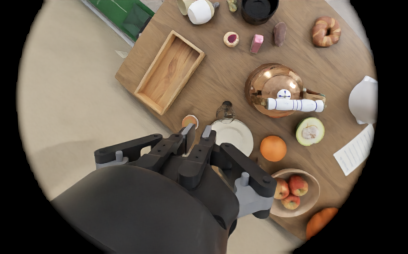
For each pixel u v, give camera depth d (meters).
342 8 1.039
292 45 0.541
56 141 0.365
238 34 0.577
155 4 1.374
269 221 0.713
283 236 0.674
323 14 0.497
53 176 0.299
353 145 0.538
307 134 0.514
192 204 0.051
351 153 0.544
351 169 0.551
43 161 0.304
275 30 0.518
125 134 0.563
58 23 0.804
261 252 0.507
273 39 0.553
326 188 0.590
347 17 1.041
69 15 0.990
